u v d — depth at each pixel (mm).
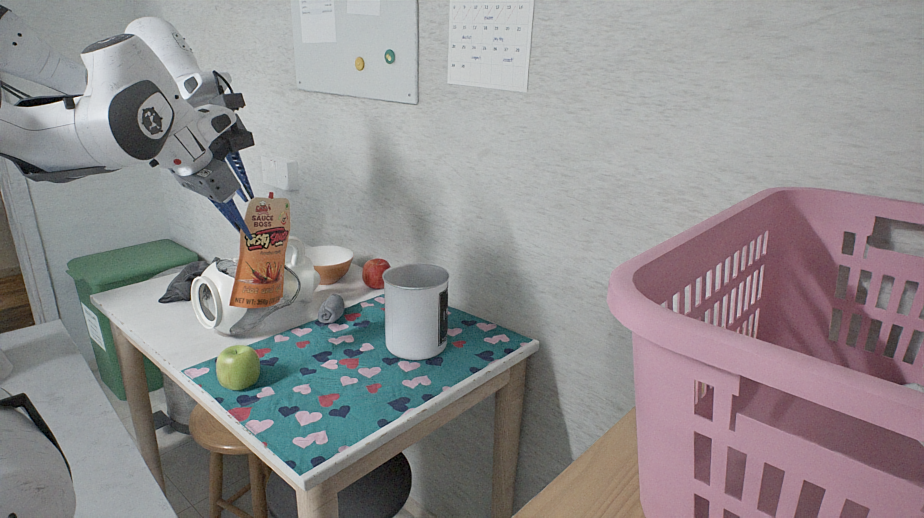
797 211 798
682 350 401
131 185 2385
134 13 2236
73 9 2091
